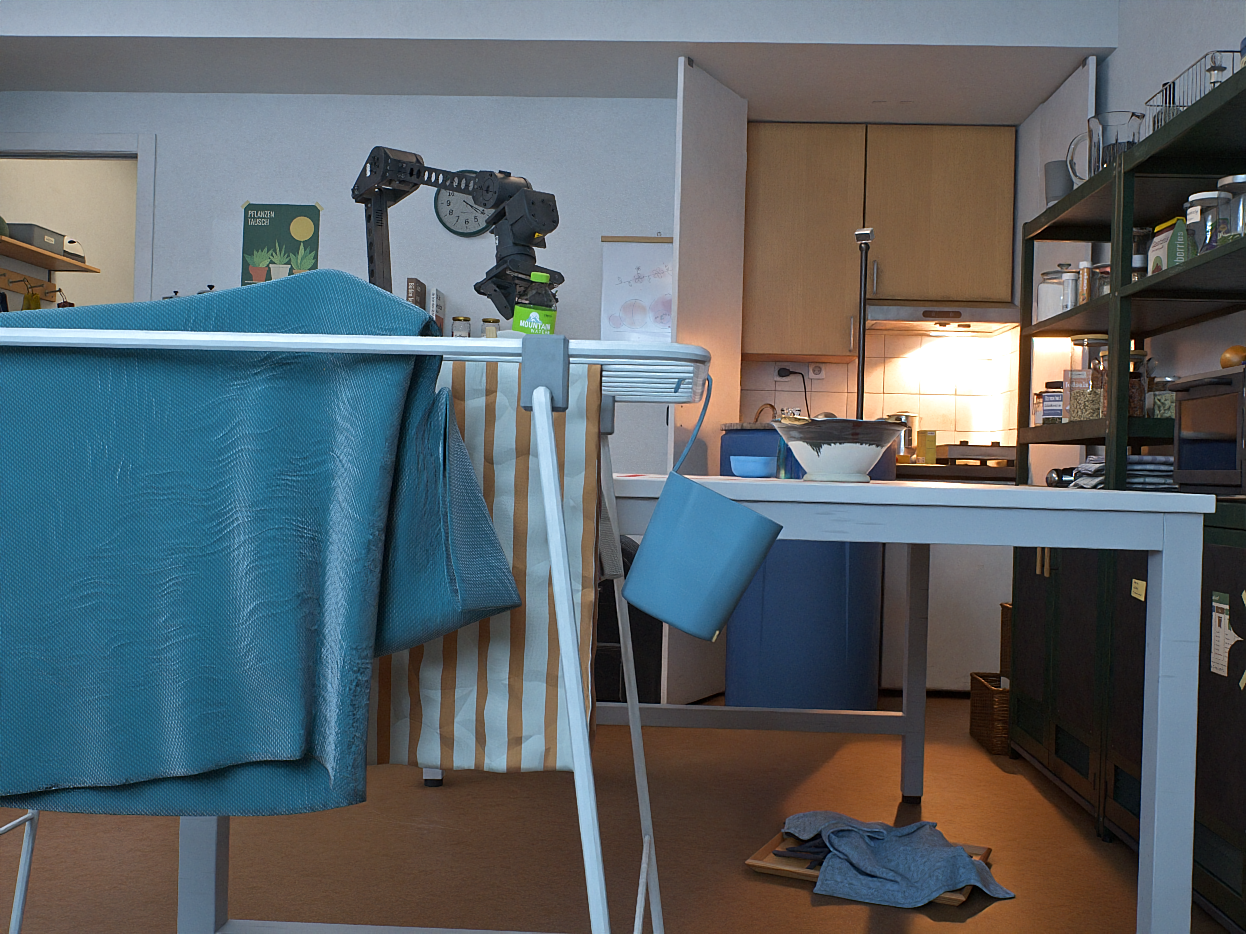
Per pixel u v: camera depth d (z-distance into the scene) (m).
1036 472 4.415
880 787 3.221
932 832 2.607
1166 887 1.499
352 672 0.854
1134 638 2.623
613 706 3.090
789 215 4.801
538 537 1.011
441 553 0.920
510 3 3.966
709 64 4.158
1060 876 2.532
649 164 4.556
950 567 4.528
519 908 2.267
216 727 0.878
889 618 4.538
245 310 0.883
